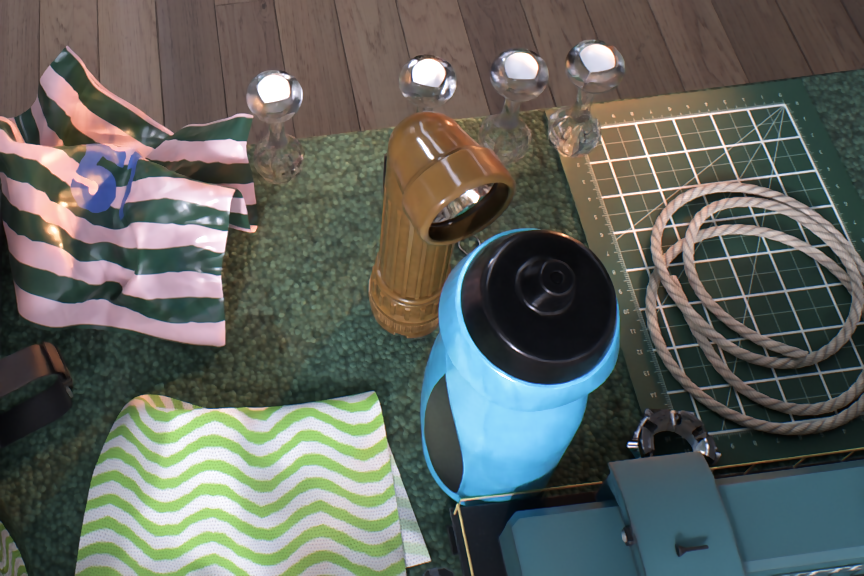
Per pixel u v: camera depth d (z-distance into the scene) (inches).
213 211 25.93
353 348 26.18
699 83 55.55
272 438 24.43
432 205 19.64
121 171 28.51
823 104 28.82
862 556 19.38
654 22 58.12
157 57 60.13
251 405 25.60
